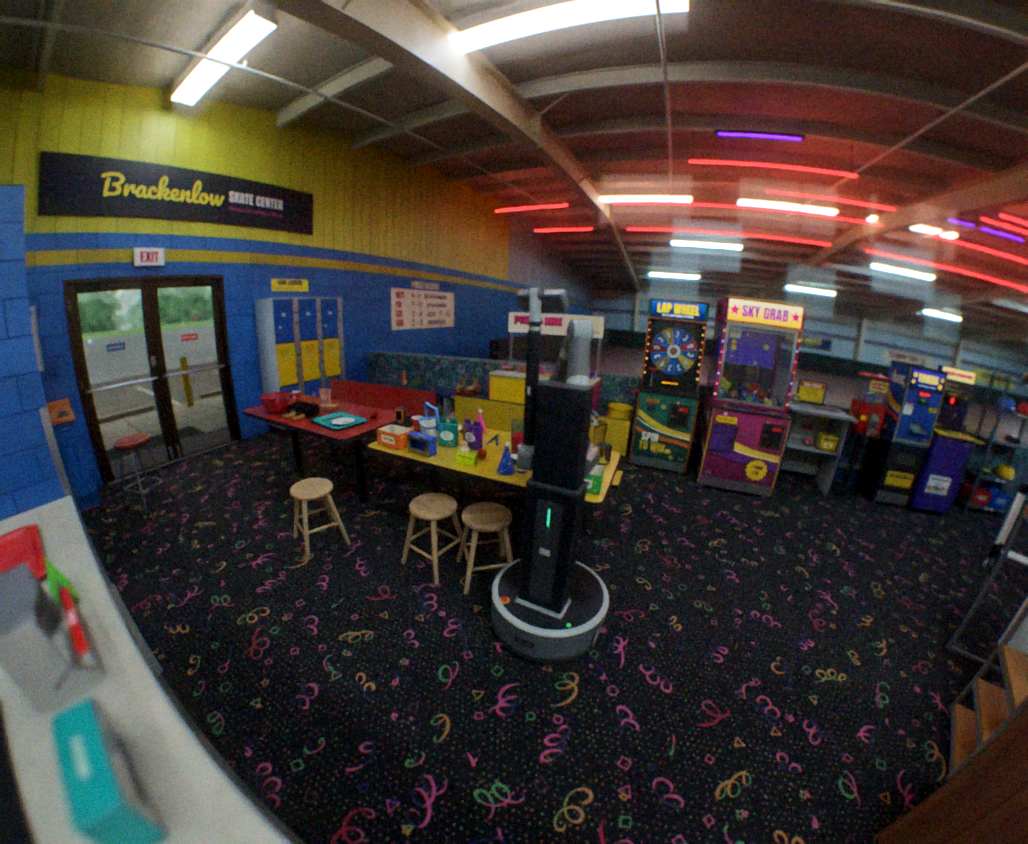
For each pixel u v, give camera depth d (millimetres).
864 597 1655
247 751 975
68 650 382
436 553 2065
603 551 2416
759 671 1351
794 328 2692
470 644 1655
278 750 1013
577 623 1492
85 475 2256
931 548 1943
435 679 1445
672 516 2841
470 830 827
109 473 2806
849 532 2373
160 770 285
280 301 4028
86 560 632
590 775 1012
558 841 786
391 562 2254
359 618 1768
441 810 891
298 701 1244
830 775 781
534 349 1373
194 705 1093
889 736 820
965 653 985
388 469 3649
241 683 1264
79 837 154
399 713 1263
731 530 2588
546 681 1446
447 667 1514
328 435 2420
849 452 3207
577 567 1878
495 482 1855
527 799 936
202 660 1324
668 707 1260
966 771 333
